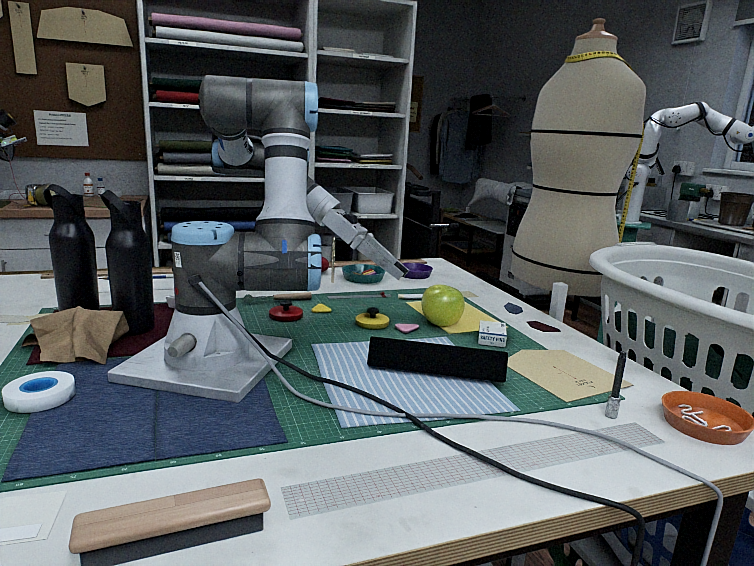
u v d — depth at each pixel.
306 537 0.512
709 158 3.339
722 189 3.230
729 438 0.703
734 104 3.269
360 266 1.450
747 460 0.678
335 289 1.295
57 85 2.540
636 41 3.829
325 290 1.283
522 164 5.179
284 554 0.490
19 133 2.543
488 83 5.683
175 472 0.595
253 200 2.992
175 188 2.840
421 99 5.834
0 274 1.265
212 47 2.356
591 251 1.392
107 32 2.523
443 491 0.588
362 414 0.728
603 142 1.322
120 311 0.899
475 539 0.528
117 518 0.473
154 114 2.710
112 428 0.663
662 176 3.589
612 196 1.401
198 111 2.773
